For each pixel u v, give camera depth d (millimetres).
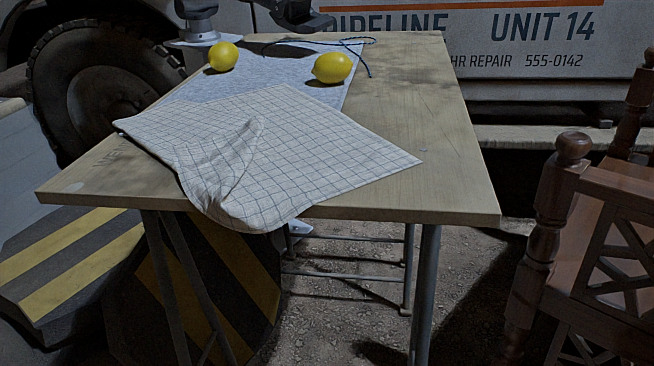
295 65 845
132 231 1229
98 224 1267
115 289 836
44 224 1282
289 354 1198
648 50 1081
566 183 697
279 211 431
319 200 433
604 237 697
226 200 443
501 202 1776
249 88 738
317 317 1305
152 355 848
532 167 2007
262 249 1206
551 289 808
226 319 1027
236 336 1038
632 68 1293
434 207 415
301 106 649
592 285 758
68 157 1839
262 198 440
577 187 687
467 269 1450
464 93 1424
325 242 1611
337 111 625
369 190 447
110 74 1630
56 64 1590
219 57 795
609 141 1355
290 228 1675
